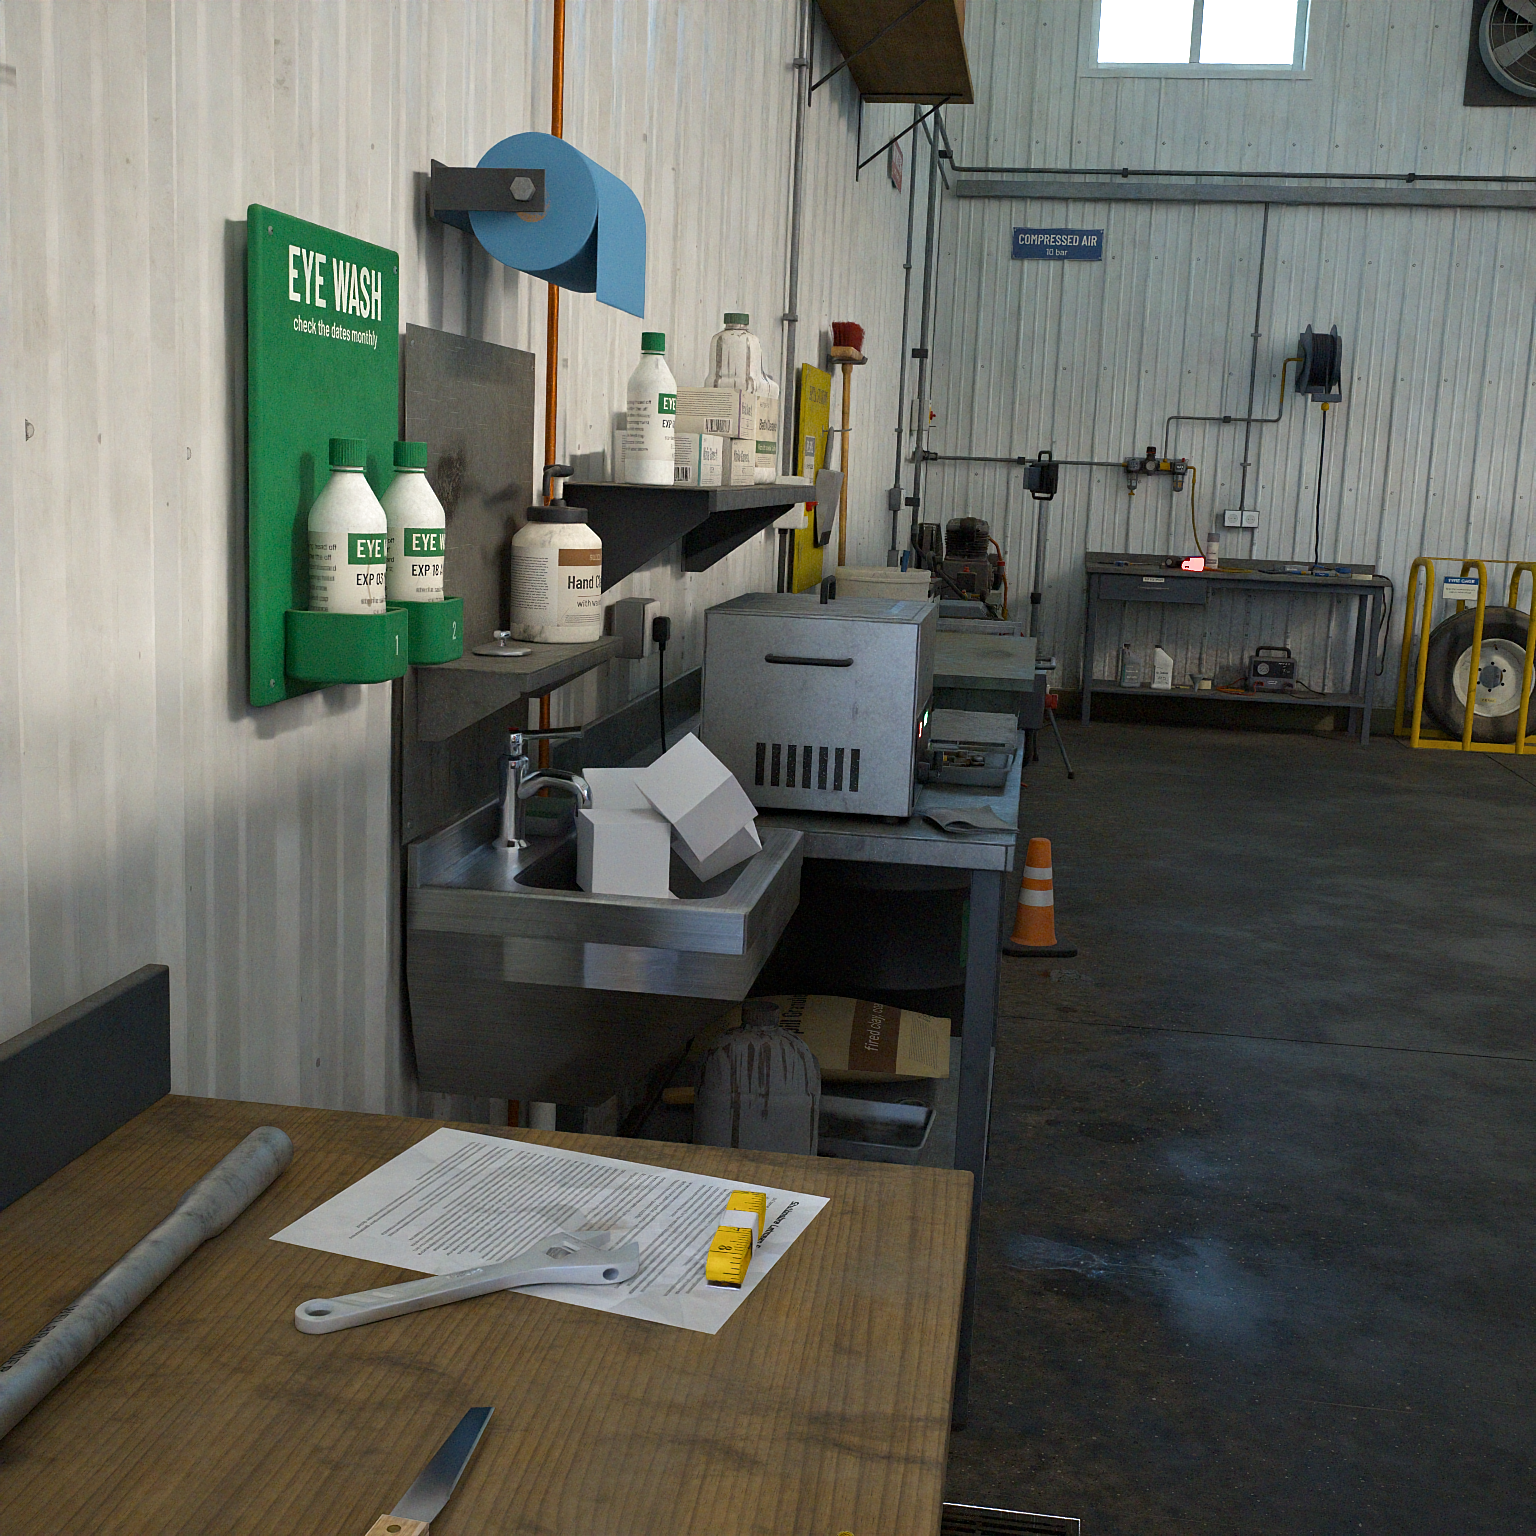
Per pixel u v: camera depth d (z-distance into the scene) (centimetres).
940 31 490.4
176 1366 95.4
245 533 156.1
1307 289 982.8
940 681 352.6
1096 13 984.7
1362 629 996.2
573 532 222.3
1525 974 513.8
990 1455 250.1
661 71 304.6
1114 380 1005.0
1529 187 958.2
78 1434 88.5
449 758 209.4
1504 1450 257.0
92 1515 81.9
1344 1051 436.5
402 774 194.4
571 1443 89.6
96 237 129.5
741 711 249.1
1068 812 733.3
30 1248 108.5
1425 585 997.5
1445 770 886.4
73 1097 121.1
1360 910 583.6
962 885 390.2
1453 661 960.1
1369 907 588.3
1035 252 998.9
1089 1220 330.7
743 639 247.5
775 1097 258.0
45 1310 100.9
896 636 244.3
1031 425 1015.9
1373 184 967.9
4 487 118.0
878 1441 90.9
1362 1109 396.1
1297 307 985.0
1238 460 1002.1
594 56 261.4
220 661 153.8
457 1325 101.2
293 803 167.5
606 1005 197.0
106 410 131.9
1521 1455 255.9
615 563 252.6
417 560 173.0
